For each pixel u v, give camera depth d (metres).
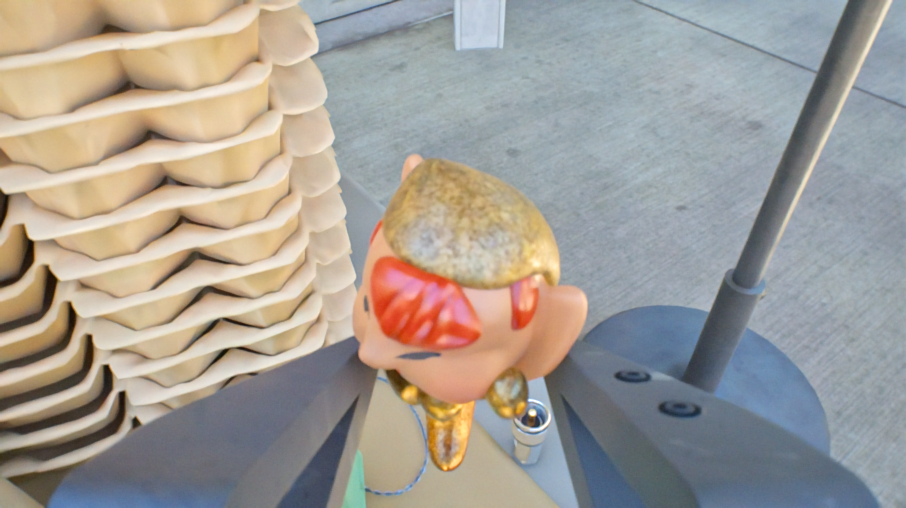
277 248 0.295
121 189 0.247
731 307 0.985
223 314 0.296
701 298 1.438
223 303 0.301
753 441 0.080
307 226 0.309
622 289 1.460
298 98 0.275
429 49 2.375
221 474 0.073
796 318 1.393
